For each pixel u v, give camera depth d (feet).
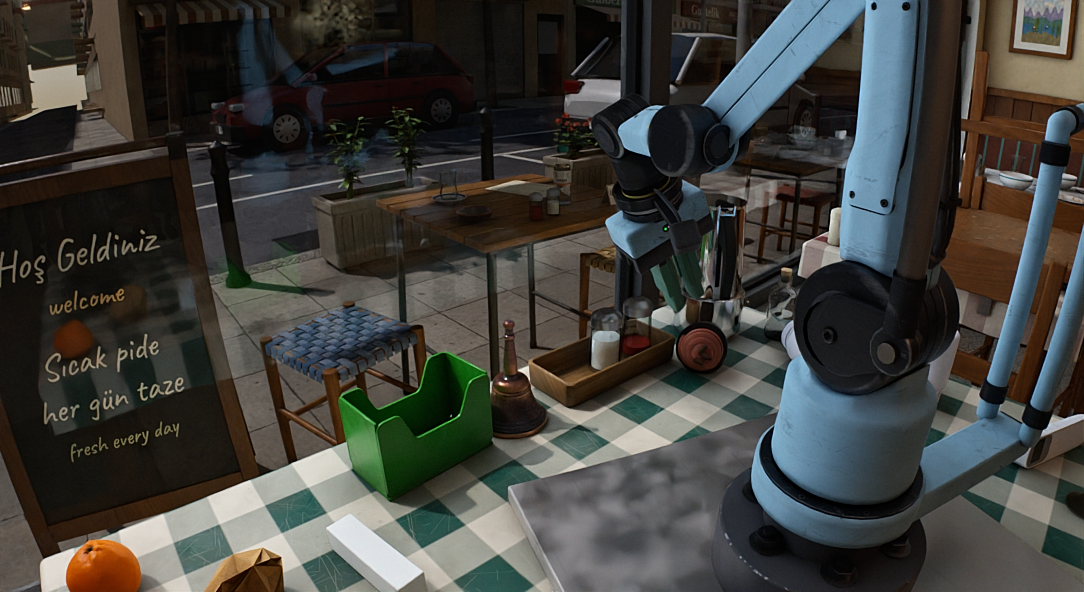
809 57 1.181
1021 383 2.903
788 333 2.477
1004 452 1.292
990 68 8.570
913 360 0.864
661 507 1.596
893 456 1.049
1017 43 8.048
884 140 0.939
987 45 8.493
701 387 2.307
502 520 1.635
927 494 1.175
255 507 1.628
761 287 5.007
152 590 1.286
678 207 1.912
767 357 2.524
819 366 1.122
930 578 1.270
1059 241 3.699
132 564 1.242
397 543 1.535
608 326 2.298
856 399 1.064
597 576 1.368
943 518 1.462
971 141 4.365
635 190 1.868
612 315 2.309
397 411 1.907
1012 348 1.341
